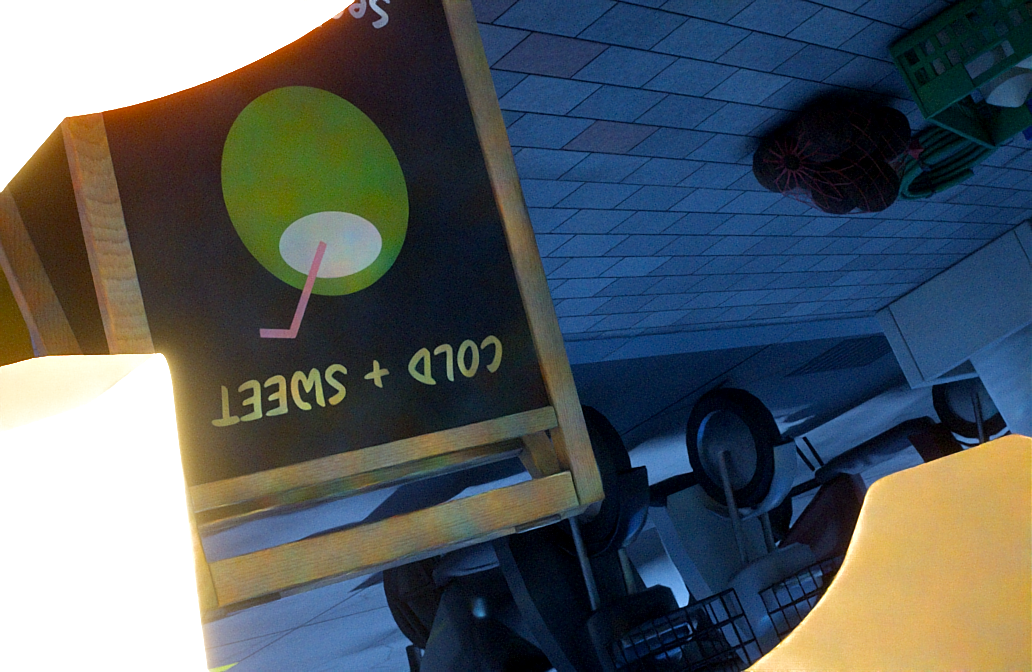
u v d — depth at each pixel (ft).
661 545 19.646
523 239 4.720
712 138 10.020
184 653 0.459
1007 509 0.313
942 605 0.254
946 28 9.478
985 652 0.237
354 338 4.285
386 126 4.531
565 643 15.104
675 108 9.268
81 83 0.957
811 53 9.312
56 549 0.357
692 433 18.134
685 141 9.866
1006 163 13.760
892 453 23.488
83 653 0.371
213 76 1.014
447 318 4.497
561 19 7.557
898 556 0.275
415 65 4.653
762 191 11.537
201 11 0.942
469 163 4.689
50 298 4.303
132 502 0.402
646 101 8.983
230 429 3.981
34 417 0.352
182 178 4.071
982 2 9.338
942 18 9.479
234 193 4.158
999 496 0.322
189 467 3.882
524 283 4.680
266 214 4.205
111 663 0.383
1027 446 0.369
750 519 18.431
